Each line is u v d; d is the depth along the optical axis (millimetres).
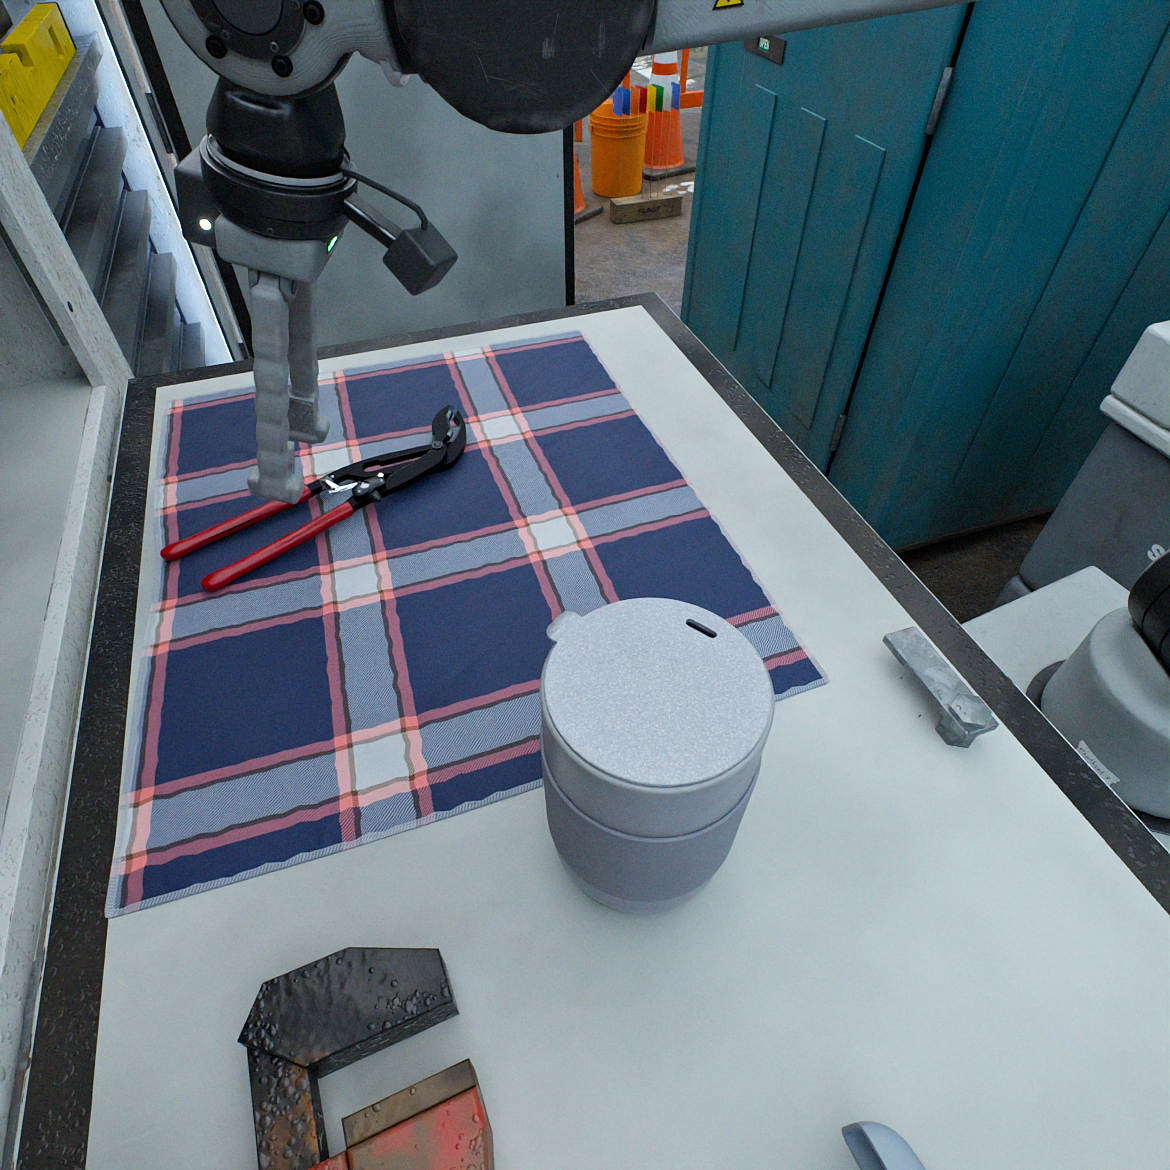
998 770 400
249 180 325
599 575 501
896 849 370
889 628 469
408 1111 276
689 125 4678
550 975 331
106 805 389
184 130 1246
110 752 411
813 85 1571
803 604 483
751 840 374
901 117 1367
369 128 1378
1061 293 1413
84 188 991
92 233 886
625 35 271
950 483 1742
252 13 269
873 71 1404
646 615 296
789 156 1706
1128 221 1350
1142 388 1158
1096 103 1155
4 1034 322
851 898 354
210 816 383
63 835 378
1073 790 392
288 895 356
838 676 443
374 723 421
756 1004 323
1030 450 1756
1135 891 355
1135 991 325
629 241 3443
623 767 249
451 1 263
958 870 363
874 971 331
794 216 1733
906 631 441
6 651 456
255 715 426
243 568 496
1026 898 353
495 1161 286
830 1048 311
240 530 530
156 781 397
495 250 1655
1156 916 347
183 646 461
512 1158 286
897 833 376
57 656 454
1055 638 823
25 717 424
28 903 362
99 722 425
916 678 420
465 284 1672
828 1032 315
